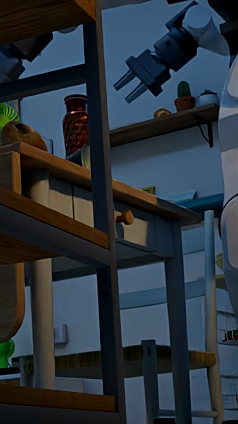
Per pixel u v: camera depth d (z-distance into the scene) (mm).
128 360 2424
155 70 2384
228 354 3899
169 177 4228
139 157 4333
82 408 1199
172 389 3998
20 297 1699
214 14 4285
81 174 1953
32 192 1875
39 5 1388
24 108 4749
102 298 1335
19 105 4763
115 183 2061
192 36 2383
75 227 1261
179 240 2321
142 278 4190
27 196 1882
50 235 1192
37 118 4692
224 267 1961
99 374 2711
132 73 2419
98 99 1414
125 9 4553
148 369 2379
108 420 1249
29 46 1955
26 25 1447
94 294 4302
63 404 1156
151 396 2360
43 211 1187
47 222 1192
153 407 2352
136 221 2179
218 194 3964
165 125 4180
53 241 1197
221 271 3998
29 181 1885
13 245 1293
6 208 1105
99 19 1462
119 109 4447
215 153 4133
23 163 1850
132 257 2279
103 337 1320
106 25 4592
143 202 2165
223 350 3915
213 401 2665
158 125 4175
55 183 1937
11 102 4792
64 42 4706
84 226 1286
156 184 4255
